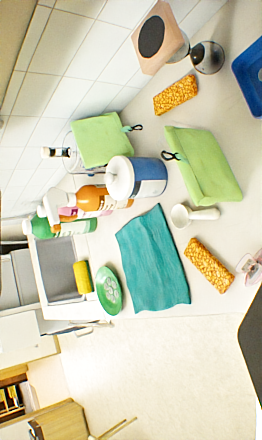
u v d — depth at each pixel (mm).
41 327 1762
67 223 867
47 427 3302
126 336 2521
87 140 671
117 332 2641
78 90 631
